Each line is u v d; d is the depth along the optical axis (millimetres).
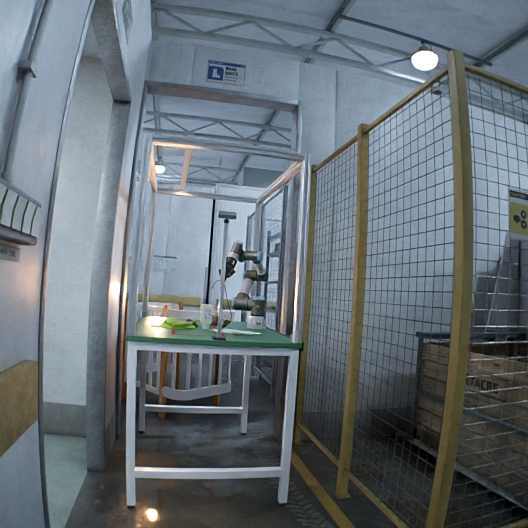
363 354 3123
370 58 6829
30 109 797
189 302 7476
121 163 2264
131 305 1843
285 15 5806
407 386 3198
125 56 1884
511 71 6409
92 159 2751
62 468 2091
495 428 2087
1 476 709
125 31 1755
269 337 2196
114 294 2476
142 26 2267
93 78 2772
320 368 3040
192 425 3185
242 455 2641
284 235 4326
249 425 3302
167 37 6523
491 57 5904
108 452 2317
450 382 1315
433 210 3335
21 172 803
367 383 3119
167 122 10495
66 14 895
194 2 5546
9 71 650
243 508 1914
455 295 1343
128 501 1783
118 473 2158
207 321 2403
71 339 2658
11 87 675
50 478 1940
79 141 2734
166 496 1964
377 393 3134
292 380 2005
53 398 2602
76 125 2733
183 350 1892
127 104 2285
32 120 821
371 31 6002
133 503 1787
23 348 889
